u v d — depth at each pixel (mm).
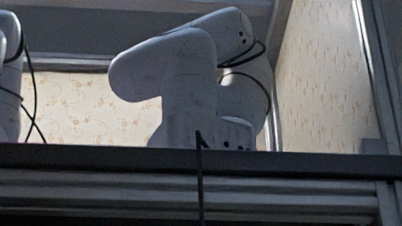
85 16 3942
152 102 2159
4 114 1604
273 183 1195
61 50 4098
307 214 1203
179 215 1189
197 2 2073
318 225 1298
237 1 2086
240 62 1604
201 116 1264
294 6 2017
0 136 1269
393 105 1282
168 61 1398
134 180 1176
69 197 1151
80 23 3973
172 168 1182
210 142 1239
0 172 1162
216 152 1203
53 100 2133
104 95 2157
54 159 1170
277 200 1180
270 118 2130
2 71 1630
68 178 1168
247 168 1193
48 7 3894
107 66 2179
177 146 1235
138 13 3940
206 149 1205
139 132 2104
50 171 1171
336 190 1204
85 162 1172
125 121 2119
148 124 2120
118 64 1443
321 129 1732
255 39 1621
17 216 1254
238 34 1580
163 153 1193
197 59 1379
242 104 1505
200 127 1252
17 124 1619
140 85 1429
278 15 2069
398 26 4058
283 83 2104
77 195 1154
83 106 2132
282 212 1201
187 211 1187
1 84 1622
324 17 1742
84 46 4084
